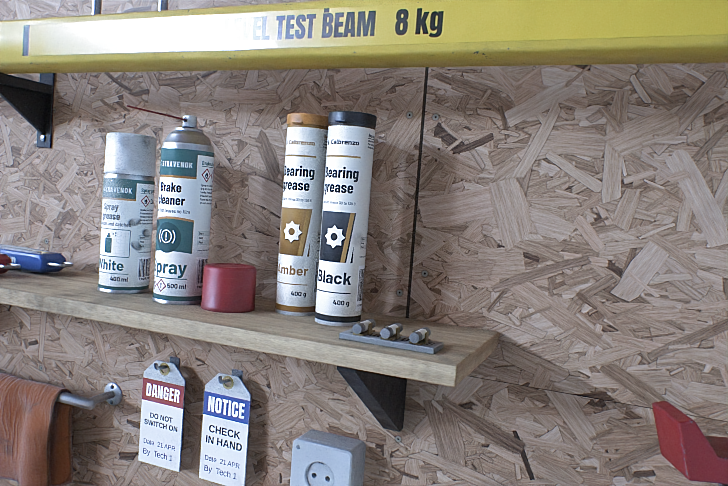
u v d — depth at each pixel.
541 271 0.724
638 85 0.680
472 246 0.754
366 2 0.647
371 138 0.701
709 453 0.461
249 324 0.673
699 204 0.660
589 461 0.709
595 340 0.703
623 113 0.686
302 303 0.744
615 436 0.697
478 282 0.752
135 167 0.800
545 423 0.726
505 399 0.743
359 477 0.803
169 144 0.751
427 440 0.782
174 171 0.748
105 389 0.981
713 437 0.504
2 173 1.063
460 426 0.765
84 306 0.730
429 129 0.771
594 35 0.563
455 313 0.764
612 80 0.690
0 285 0.800
